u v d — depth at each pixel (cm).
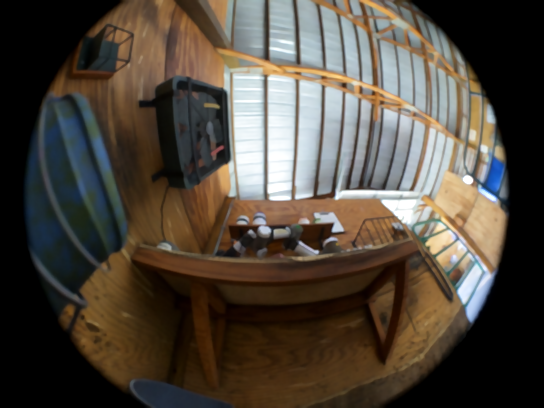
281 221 128.9
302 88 221.4
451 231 82.4
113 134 26.5
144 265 35.1
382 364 18.9
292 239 79.8
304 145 282.6
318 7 108.0
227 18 95.8
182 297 59.1
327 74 157.2
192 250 87.0
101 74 11.1
